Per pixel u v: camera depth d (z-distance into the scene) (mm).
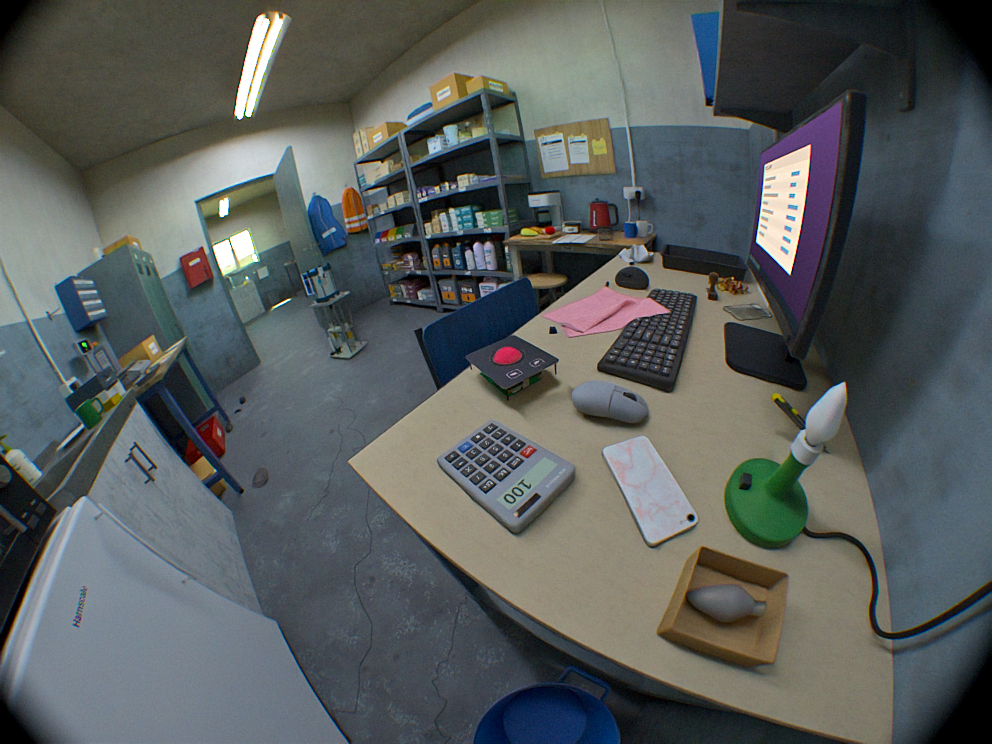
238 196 4288
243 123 1749
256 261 5926
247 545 936
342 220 3214
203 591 405
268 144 2095
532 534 258
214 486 1183
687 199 1345
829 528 131
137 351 1026
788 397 297
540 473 300
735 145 932
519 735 350
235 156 1867
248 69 949
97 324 866
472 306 741
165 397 838
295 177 1891
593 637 158
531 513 261
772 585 123
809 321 177
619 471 290
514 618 577
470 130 1876
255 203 5240
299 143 2372
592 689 434
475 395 469
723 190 1147
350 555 930
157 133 1008
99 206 869
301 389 2146
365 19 1072
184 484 776
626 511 254
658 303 602
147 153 1073
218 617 379
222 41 625
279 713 253
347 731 345
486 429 378
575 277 2248
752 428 282
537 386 461
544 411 409
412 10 1106
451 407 453
